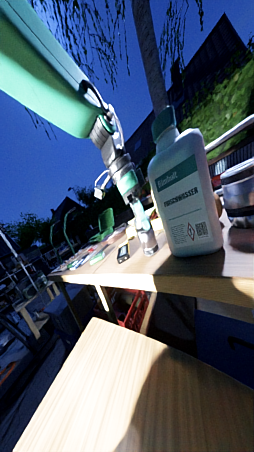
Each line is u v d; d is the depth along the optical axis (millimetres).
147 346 293
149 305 897
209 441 184
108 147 237
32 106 176
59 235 7910
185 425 197
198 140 173
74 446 242
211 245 202
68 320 965
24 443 293
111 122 225
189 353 564
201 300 751
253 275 154
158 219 466
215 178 525
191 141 173
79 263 618
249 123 458
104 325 413
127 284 313
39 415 313
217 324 513
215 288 181
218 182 524
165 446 194
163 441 197
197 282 194
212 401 202
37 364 1229
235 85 1934
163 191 210
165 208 218
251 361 415
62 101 174
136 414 225
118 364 295
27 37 137
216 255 207
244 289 161
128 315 712
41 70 149
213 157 2231
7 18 128
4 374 1427
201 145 175
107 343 352
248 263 170
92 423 248
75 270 581
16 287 1620
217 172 563
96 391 279
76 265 603
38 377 1137
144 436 207
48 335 1541
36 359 1315
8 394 1181
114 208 4064
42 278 1632
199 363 235
